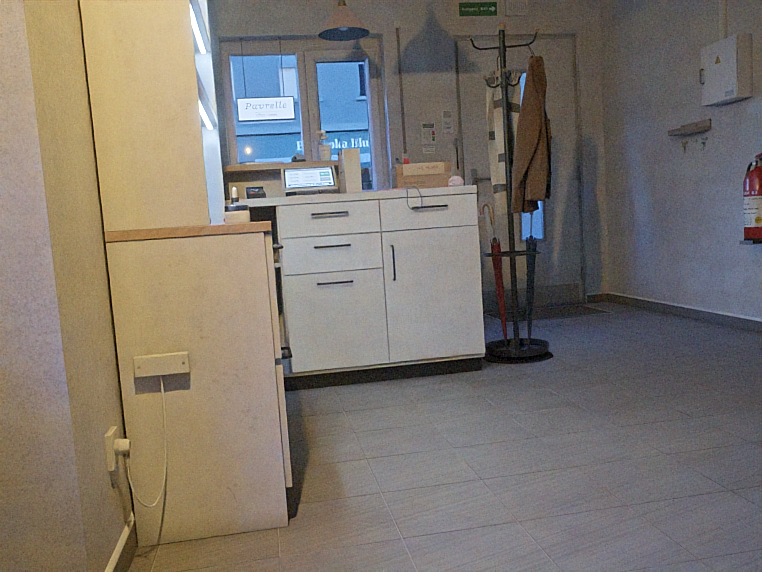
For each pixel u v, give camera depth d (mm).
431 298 3317
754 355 3391
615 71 5247
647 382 3019
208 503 1771
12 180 1258
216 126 2540
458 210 3304
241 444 1773
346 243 3223
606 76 5385
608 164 5468
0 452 1294
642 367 3300
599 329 4391
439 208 3287
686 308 4593
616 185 5373
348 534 1744
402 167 3598
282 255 3177
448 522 1773
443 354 3351
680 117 4501
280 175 3682
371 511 1872
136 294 1696
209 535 1778
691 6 4297
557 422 2540
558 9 5354
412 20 5166
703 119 4274
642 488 1902
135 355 1708
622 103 5187
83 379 1421
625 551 1564
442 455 2272
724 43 3877
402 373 3395
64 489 1320
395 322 3296
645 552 1554
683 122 4474
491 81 3777
